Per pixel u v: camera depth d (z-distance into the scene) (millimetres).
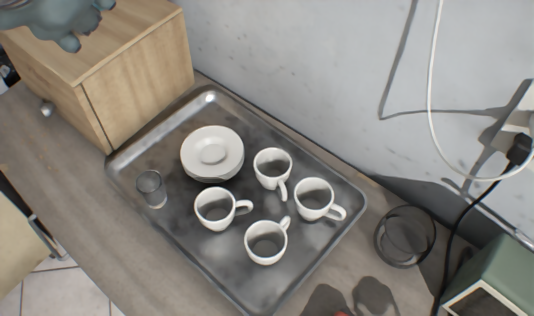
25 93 796
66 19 355
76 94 564
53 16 343
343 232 597
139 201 646
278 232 577
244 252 599
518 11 346
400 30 464
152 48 649
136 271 577
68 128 738
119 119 673
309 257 595
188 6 723
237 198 654
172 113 761
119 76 619
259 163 656
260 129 731
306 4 536
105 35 609
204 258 592
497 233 573
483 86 434
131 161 692
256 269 583
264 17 611
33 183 663
